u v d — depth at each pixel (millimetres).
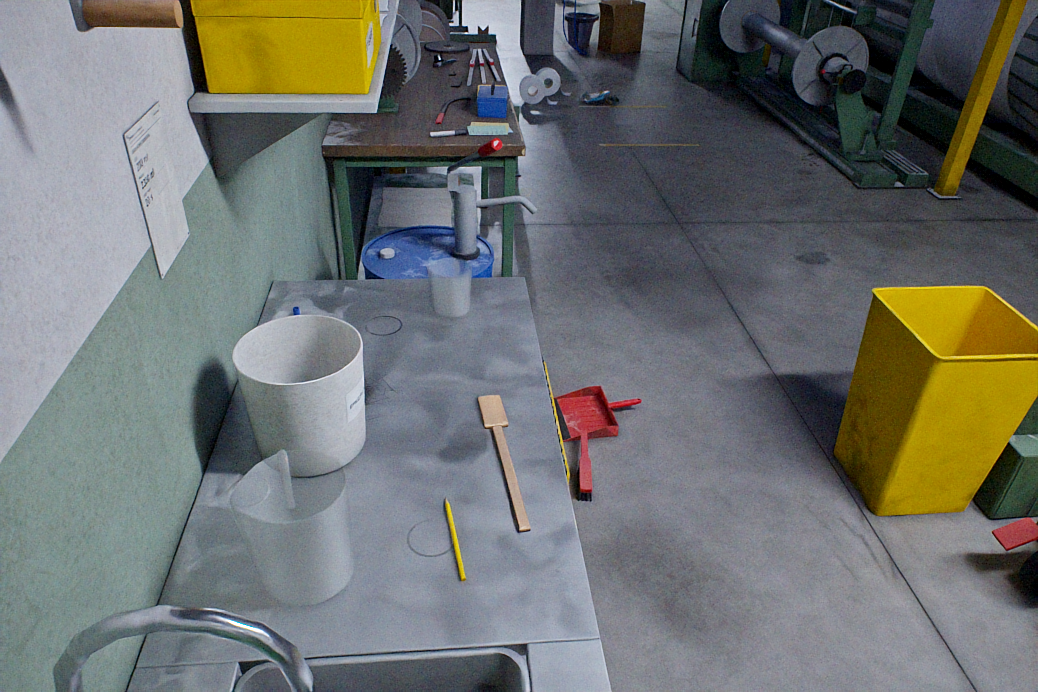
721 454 2681
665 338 3302
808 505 2486
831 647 2044
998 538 2173
